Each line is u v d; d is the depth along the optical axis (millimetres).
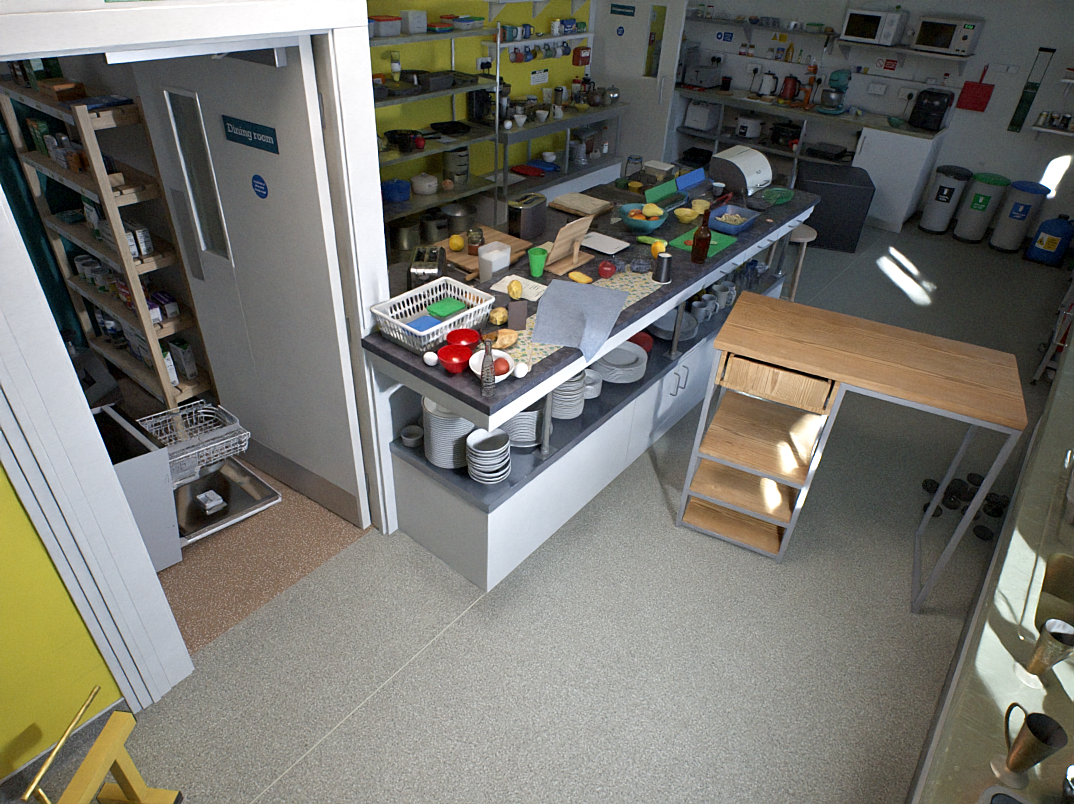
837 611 2773
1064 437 2284
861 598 2834
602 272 2887
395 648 2538
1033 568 1791
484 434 2563
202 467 3207
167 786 2101
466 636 2595
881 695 2471
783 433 2957
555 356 2386
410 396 2740
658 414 3506
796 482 2720
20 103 3090
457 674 2462
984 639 1599
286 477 3184
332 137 2073
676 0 5833
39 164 2974
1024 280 5667
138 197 2808
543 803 2113
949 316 5044
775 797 2160
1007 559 1813
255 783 2121
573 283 2871
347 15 1884
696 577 2886
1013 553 1832
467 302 2571
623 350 3269
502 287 2810
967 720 1428
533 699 2397
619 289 2849
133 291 2904
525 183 5869
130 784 1958
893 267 5759
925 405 2336
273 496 3095
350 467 2821
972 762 1355
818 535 3123
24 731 1992
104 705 2182
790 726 2358
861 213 5777
